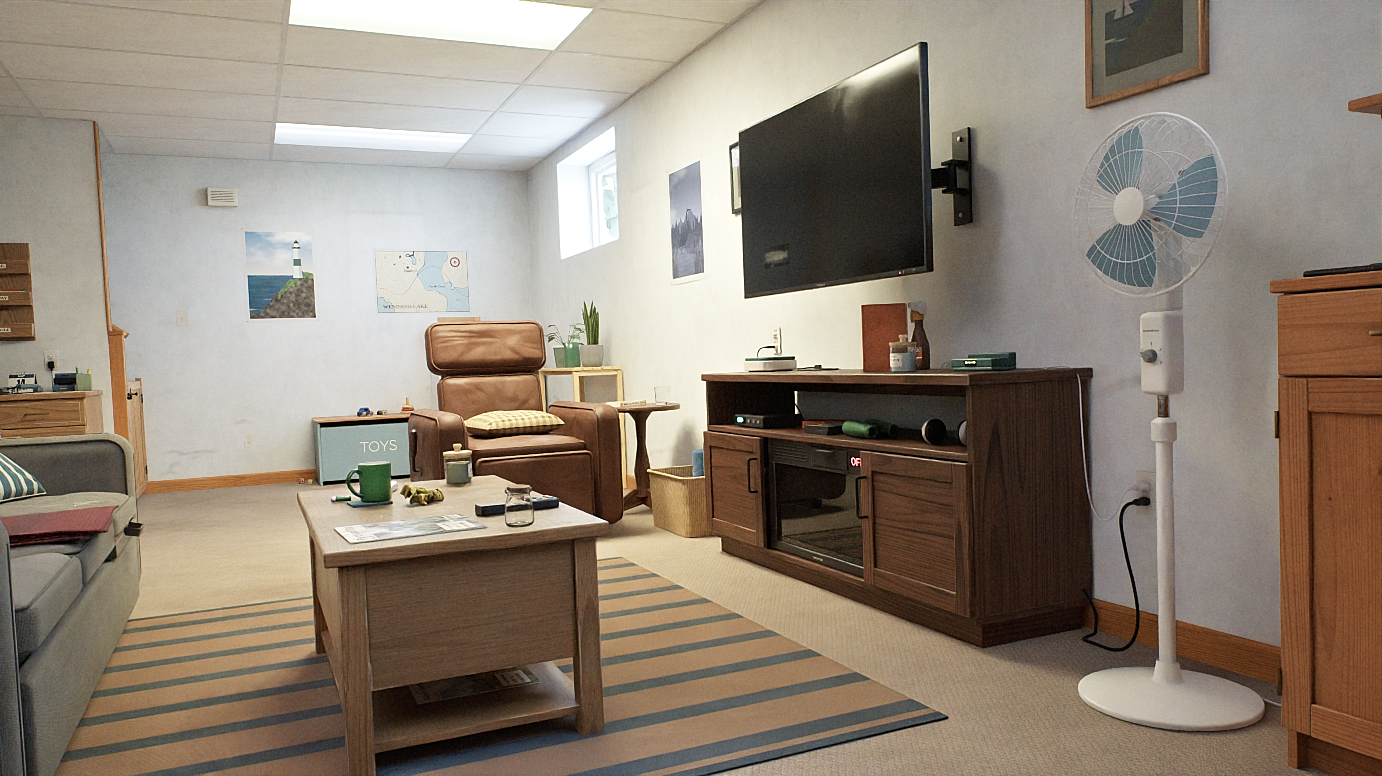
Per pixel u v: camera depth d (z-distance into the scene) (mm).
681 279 5139
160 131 6034
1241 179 2255
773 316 4278
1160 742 1936
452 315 7544
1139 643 2571
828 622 2883
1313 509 1730
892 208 2865
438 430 4060
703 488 4307
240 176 6898
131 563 3049
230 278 6889
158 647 2873
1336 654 1707
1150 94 2465
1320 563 1724
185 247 6766
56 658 1862
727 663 2520
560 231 7043
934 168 3241
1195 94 2351
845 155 3070
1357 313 1632
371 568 1888
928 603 2687
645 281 5607
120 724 2246
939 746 1958
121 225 6601
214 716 2275
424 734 1947
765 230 3561
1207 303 2352
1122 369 2591
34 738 1666
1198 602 2419
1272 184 2188
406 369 7411
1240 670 2310
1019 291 2918
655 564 3784
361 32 4392
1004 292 2975
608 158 6735
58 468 3145
